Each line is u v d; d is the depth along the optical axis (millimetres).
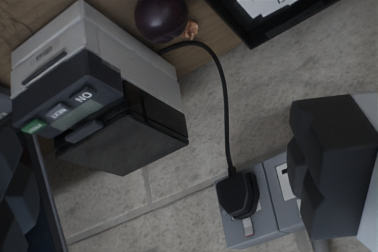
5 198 63
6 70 501
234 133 563
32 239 547
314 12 533
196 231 566
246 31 540
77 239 683
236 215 473
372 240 64
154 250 597
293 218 454
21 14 427
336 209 62
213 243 549
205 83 603
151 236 604
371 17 494
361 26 498
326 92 506
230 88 579
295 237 494
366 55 489
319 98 66
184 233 575
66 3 428
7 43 460
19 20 434
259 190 481
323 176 58
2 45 461
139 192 631
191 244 566
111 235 644
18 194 65
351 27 504
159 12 410
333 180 59
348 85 493
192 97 611
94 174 688
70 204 705
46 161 757
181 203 587
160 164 619
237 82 575
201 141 588
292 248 493
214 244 548
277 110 536
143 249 607
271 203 471
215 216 555
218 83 591
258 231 473
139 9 416
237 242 484
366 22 496
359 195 61
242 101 565
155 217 606
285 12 522
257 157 540
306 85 521
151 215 611
